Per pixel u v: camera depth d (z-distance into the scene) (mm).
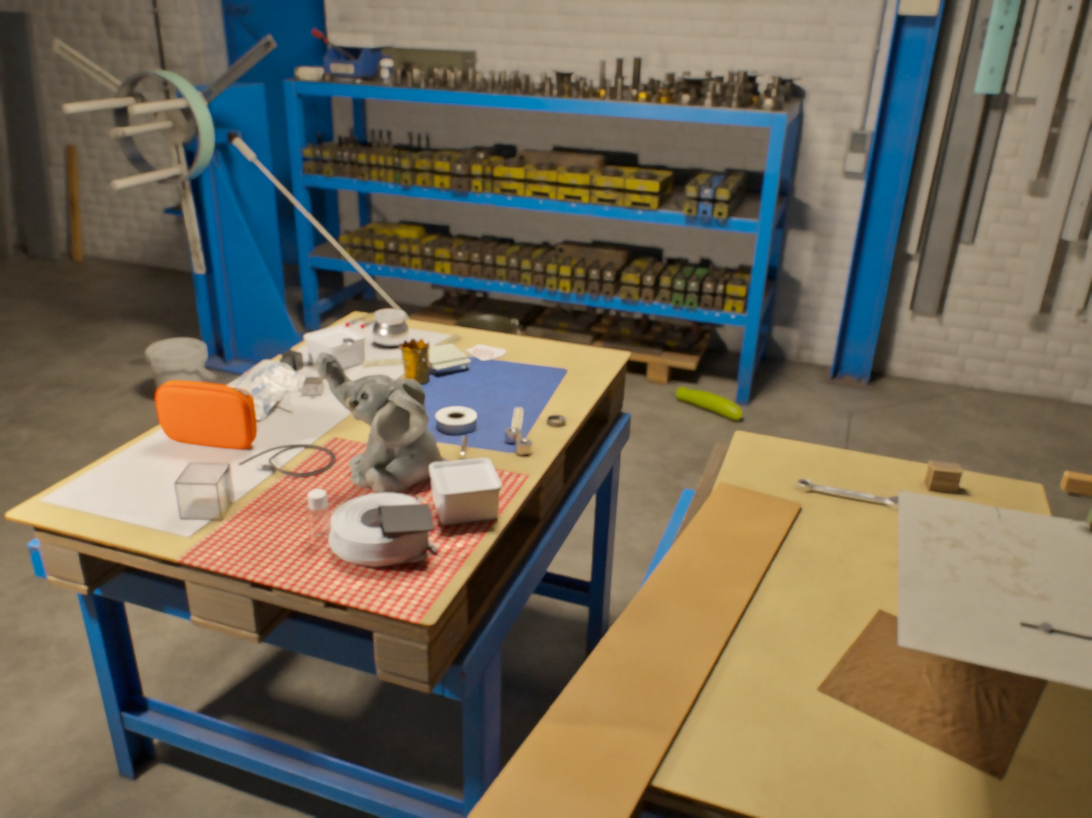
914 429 4082
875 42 4072
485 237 4749
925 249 4334
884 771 1386
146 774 2178
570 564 3035
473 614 1594
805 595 1794
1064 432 4097
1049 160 4045
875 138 4144
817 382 4558
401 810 1855
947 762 1406
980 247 4281
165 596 1704
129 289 5635
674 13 4346
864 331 4514
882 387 4522
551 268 4306
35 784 2142
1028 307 4199
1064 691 1561
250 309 4401
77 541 1594
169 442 1883
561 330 4654
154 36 5403
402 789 1925
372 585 1452
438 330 2562
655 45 4433
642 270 4254
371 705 2410
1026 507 2136
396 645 1417
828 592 1805
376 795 1932
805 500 2137
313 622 1597
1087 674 1230
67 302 5373
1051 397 4436
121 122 3981
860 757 1411
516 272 4409
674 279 4228
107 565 1675
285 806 2104
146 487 1712
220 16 5570
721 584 1800
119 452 1843
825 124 4306
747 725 1467
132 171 5859
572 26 4535
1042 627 1314
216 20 5541
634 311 4282
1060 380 4389
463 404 2101
